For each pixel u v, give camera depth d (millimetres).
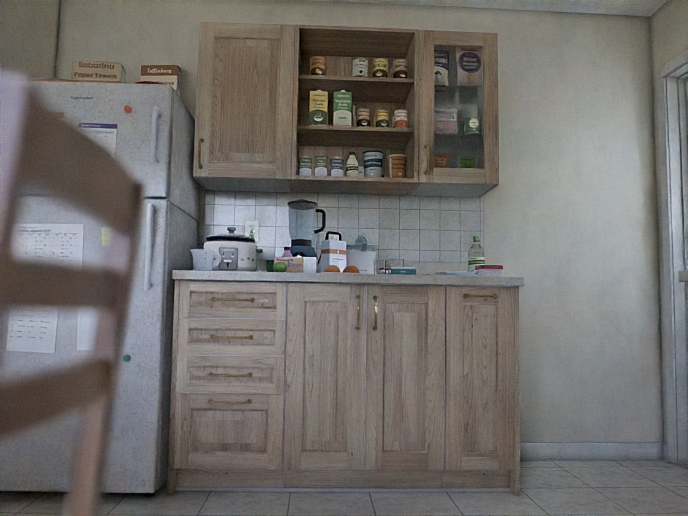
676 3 2985
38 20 2844
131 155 2335
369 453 2390
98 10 3089
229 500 2293
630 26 3224
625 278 3100
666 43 3073
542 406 3022
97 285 663
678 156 3036
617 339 3070
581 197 3127
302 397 2398
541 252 3090
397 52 3047
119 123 2344
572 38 3202
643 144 3169
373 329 2430
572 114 3164
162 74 2865
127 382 2259
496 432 2427
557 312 3067
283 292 2430
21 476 2210
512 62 3173
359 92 2958
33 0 2786
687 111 3041
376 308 2398
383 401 2414
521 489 2491
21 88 437
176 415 2367
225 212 3021
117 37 3081
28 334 2255
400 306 2454
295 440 2381
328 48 3013
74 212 2305
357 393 2409
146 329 2280
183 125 2598
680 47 2950
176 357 2387
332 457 2382
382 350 2429
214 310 2410
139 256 2302
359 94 2985
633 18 3229
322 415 2396
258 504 2254
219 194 3028
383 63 2844
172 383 2377
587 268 3095
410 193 3029
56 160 517
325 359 2416
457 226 3073
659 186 3124
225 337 2358
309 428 2392
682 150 3029
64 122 530
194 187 2862
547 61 3183
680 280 1934
